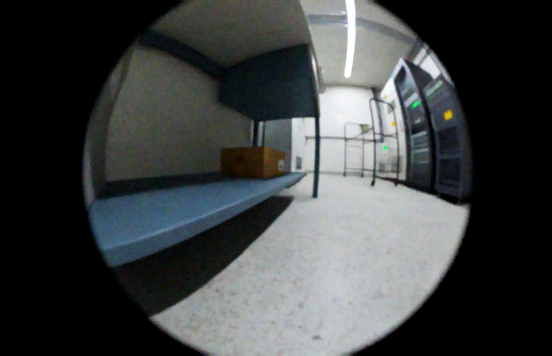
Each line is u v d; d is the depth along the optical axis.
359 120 2.575
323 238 0.343
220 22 0.173
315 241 0.330
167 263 0.144
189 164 0.522
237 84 0.499
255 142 0.997
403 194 0.763
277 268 0.221
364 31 0.610
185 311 0.053
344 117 2.723
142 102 0.211
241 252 0.269
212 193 0.201
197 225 0.101
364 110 2.482
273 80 0.428
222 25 0.196
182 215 0.099
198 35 0.204
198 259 0.203
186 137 0.486
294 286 0.166
